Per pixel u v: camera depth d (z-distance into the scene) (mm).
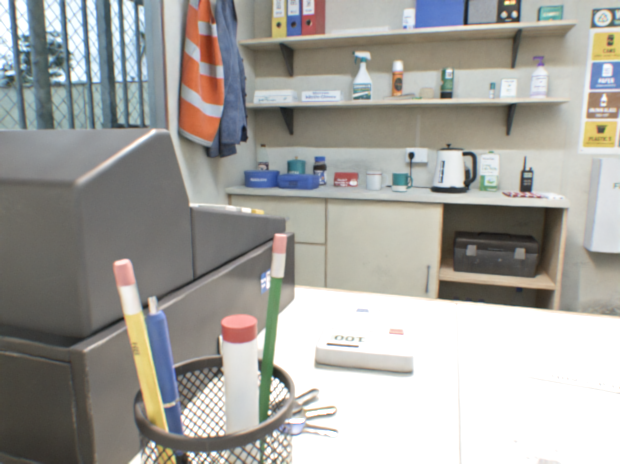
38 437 299
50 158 316
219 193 2414
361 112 2610
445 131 2493
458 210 2544
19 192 287
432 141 2522
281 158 2800
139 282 336
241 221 499
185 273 396
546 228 2355
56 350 280
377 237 2293
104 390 292
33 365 289
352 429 362
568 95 2289
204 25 1976
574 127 2306
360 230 2313
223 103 2042
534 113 2349
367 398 406
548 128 2342
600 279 2389
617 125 2244
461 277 2230
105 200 298
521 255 2206
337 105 2442
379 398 406
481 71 2389
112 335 298
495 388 423
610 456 328
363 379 439
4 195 291
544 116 2338
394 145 2587
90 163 299
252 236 529
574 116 2297
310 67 2652
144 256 340
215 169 2357
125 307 195
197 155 2181
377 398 406
